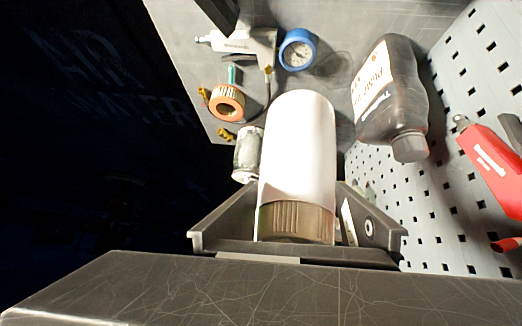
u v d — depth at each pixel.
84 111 2.105
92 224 15.218
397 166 0.403
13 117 2.386
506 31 0.228
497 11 0.240
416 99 0.260
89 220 14.668
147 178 4.190
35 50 1.440
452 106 0.289
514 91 0.230
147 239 7.287
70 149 3.141
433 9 0.289
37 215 16.351
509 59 0.222
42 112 2.212
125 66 1.488
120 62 1.459
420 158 0.257
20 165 4.305
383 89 0.289
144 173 3.890
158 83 1.614
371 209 0.068
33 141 3.001
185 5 0.319
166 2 0.318
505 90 0.223
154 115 2.036
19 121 2.463
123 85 1.674
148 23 1.173
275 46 0.343
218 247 0.055
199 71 0.438
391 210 0.408
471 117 0.259
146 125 2.233
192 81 0.467
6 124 2.576
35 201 10.321
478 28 0.262
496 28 0.239
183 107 1.866
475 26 0.266
